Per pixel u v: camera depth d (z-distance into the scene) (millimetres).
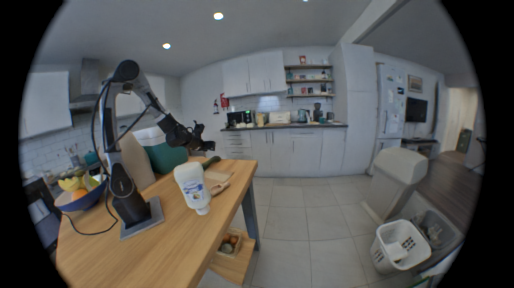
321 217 966
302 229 888
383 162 675
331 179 1563
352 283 270
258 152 1798
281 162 1743
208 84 2300
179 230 198
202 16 794
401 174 463
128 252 100
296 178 1790
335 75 1437
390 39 659
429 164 777
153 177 395
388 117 994
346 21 749
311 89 1684
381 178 690
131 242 125
